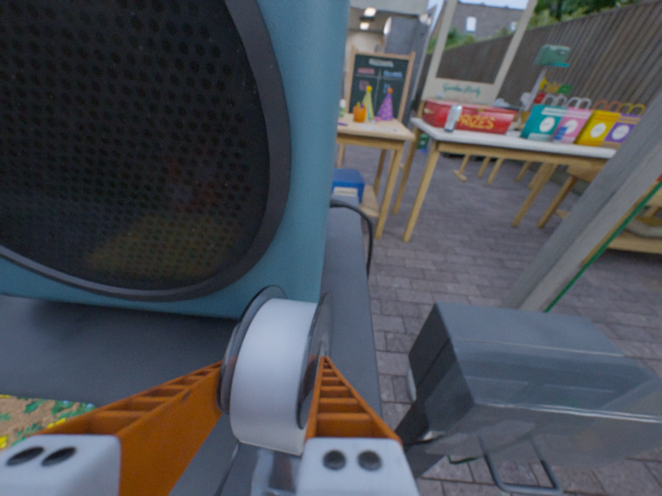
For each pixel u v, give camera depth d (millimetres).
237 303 205
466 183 2968
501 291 1420
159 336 223
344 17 110
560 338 296
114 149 130
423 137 4134
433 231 1934
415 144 1765
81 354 204
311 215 157
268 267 180
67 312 235
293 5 97
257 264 179
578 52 3189
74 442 50
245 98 113
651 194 382
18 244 174
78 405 171
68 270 186
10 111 122
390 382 933
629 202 429
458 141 1289
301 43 105
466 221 2123
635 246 1669
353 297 285
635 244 1694
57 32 103
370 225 356
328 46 109
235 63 106
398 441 51
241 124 120
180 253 171
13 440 154
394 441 51
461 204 2421
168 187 142
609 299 1455
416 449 505
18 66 111
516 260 1699
